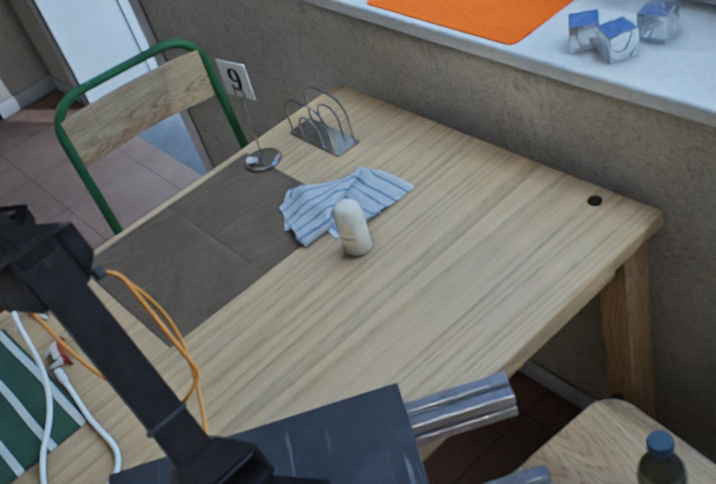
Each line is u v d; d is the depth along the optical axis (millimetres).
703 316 1444
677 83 1196
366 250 1360
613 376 1513
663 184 1328
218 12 2144
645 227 1262
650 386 1527
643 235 1262
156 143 3255
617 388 1527
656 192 1350
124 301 1422
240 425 1169
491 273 1265
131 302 1416
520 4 1461
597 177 1433
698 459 1293
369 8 1594
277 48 2021
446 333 1200
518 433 1932
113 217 1984
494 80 1485
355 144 1596
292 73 2039
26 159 3400
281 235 1451
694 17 1306
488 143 1501
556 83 1373
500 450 1911
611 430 1363
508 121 1523
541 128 1467
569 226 1299
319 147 1616
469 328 1197
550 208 1339
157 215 1582
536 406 1973
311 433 1071
